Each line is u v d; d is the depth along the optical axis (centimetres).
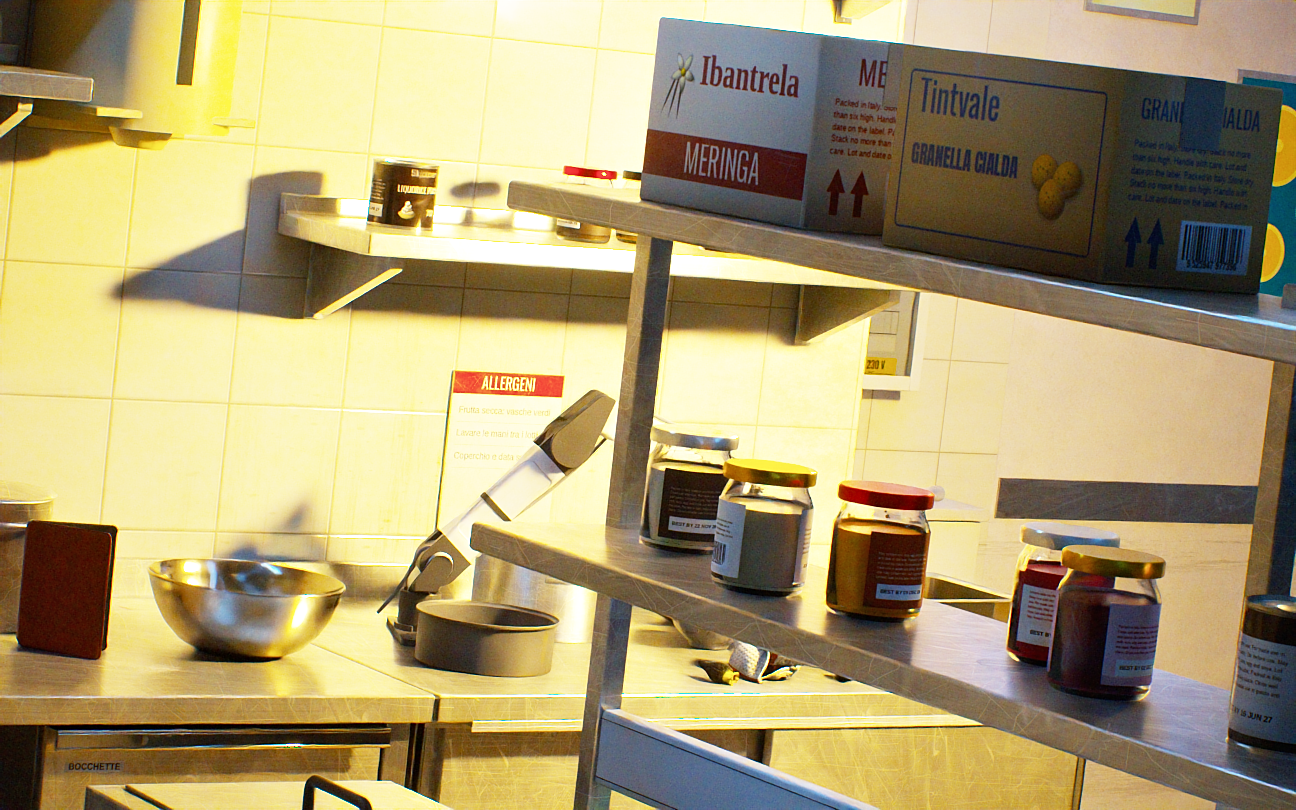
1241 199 328.6
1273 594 318.2
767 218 356.8
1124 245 320.7
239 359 589.0
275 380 593.1
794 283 609.5
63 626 527.1
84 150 569.2
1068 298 315.7
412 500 610.0
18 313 567.1
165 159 577.0
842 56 352.0
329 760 525.4
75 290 571.8
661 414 634.2
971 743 585.5
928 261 331.3
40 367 570.4
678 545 385.2
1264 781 294.5
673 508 384.5
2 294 565.2
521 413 618.4
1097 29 836.3
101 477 578.7
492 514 574.7
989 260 330.0
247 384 590.4
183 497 587.0
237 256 586.2
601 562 372.5
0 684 500.5
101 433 577.7
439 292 607.2
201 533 589.7
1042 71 325.3
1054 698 322.3
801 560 363.6
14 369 568.0
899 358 809.4
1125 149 319.1
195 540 589.3
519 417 618.3
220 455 589.6
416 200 578.8
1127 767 307.4
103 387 576.7
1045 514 847.2
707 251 609.8
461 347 610.9
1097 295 312.6
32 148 564.4
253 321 589.4
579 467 581.6
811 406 651.1
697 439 383.8
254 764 518.8
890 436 820.6
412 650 563.8
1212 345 301.1
